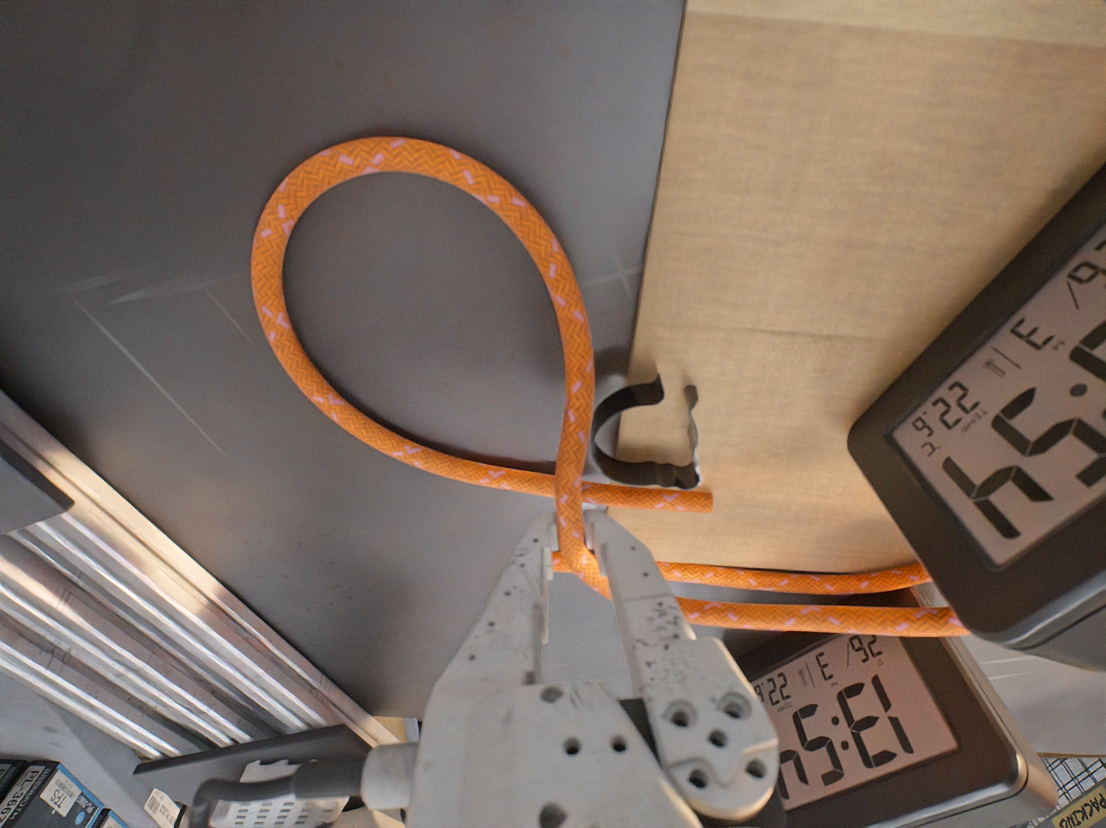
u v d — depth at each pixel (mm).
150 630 254
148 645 254
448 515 217
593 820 85
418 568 236
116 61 132
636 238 154
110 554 204
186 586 230
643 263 158
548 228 142
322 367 180
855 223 146
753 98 130
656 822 84
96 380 184
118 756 537
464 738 104
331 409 180
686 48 125
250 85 134
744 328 164
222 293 165
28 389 187
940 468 149
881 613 164
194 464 204
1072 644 118
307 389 175
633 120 137
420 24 127
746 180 141
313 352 176
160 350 177
